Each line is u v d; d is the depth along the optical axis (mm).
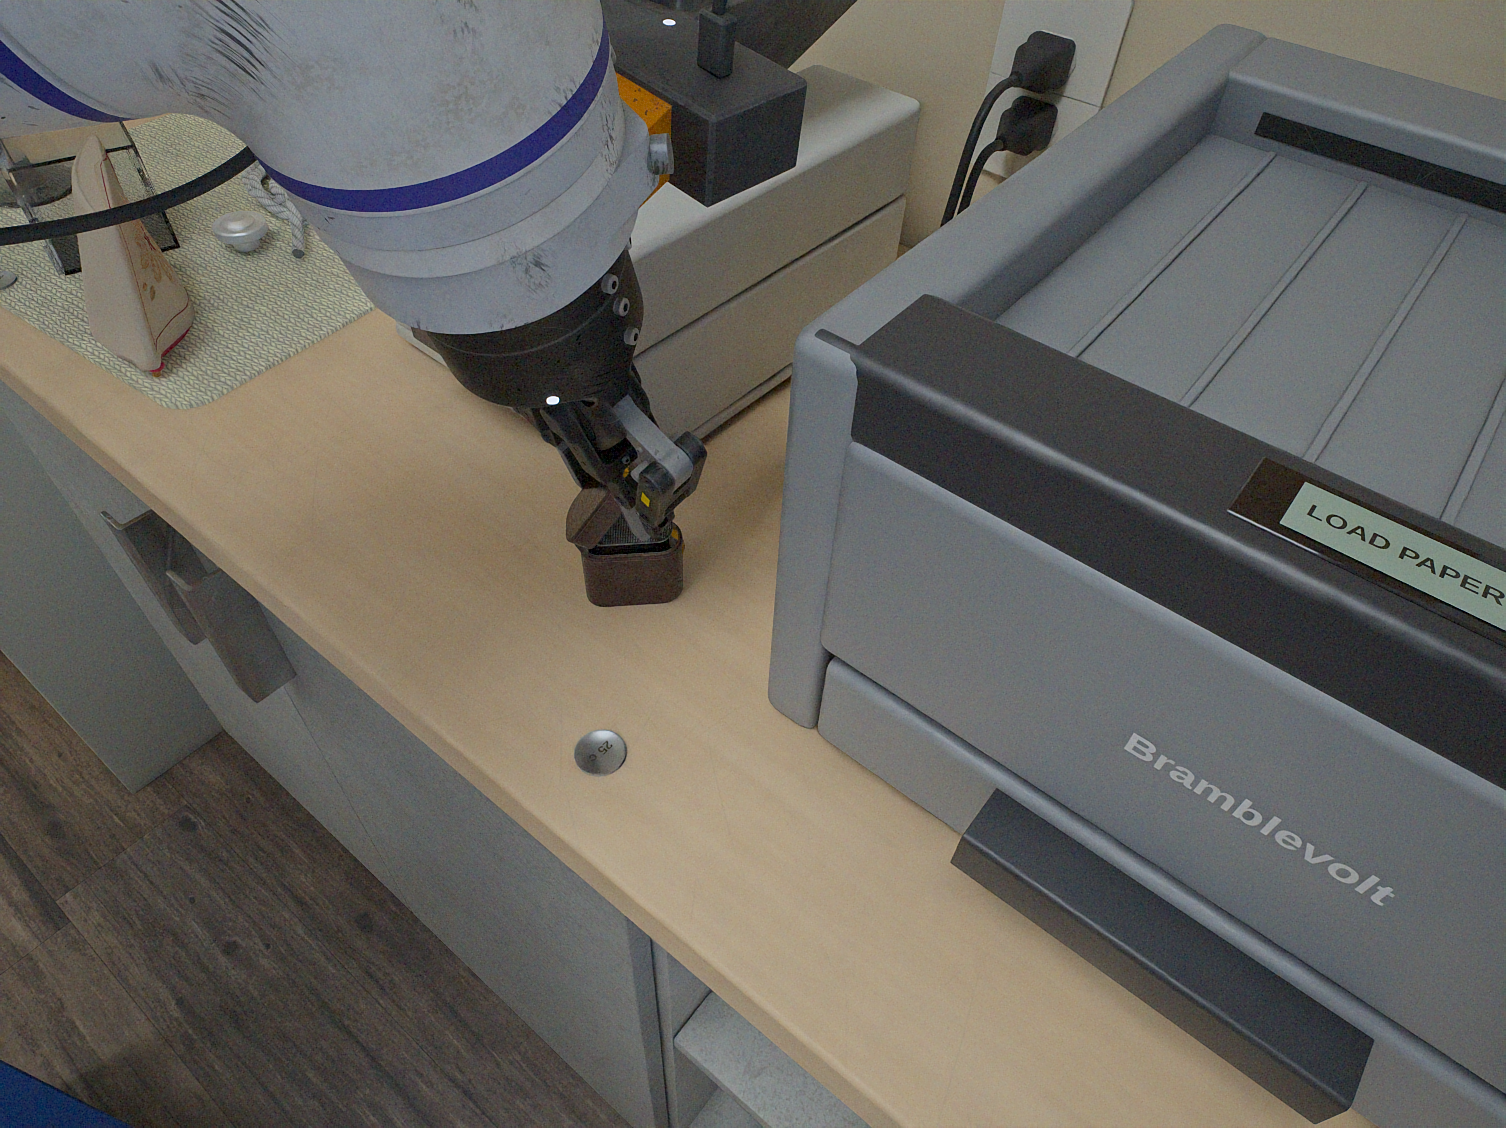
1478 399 327
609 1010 700
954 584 311
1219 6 531
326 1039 1134
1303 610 235
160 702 1291
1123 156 379
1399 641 224
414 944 1213
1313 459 301
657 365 499
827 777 430
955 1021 362
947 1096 345
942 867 403
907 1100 343
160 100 215
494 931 826
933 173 701
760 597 499
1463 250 392
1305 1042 305
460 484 546
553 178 244
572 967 694
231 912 1230
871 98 567
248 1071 1108
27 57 195
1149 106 404
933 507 296
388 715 596
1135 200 412
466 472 553
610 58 251
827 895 393
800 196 520
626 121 274
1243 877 304
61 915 1218
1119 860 340
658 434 349
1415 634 222
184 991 1163
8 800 1320
